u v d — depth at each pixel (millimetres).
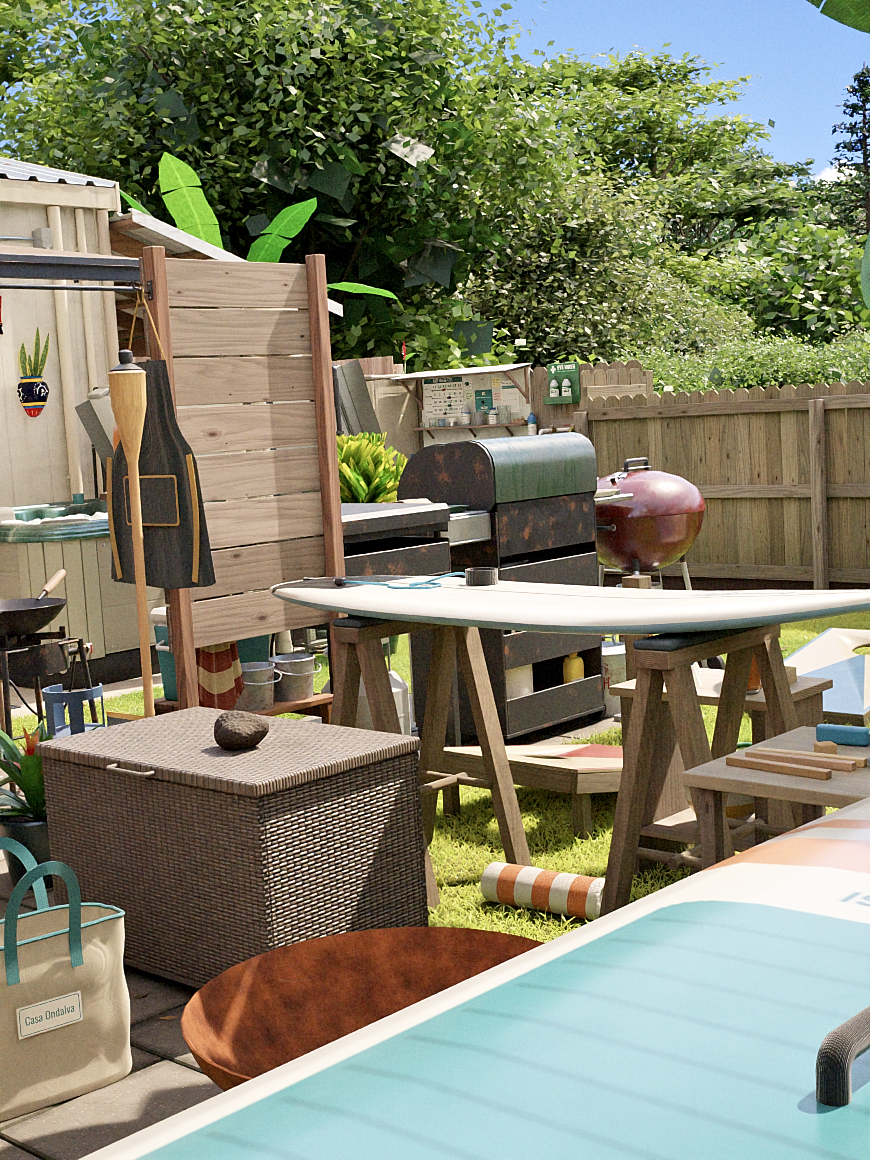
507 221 29405
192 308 4387
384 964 2727
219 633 4484
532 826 4670
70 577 7564
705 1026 1082
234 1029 2523
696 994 1143
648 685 3350
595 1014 1116
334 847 3363
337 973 2705
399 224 24886
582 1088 993
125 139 22743
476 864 4290
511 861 4198
